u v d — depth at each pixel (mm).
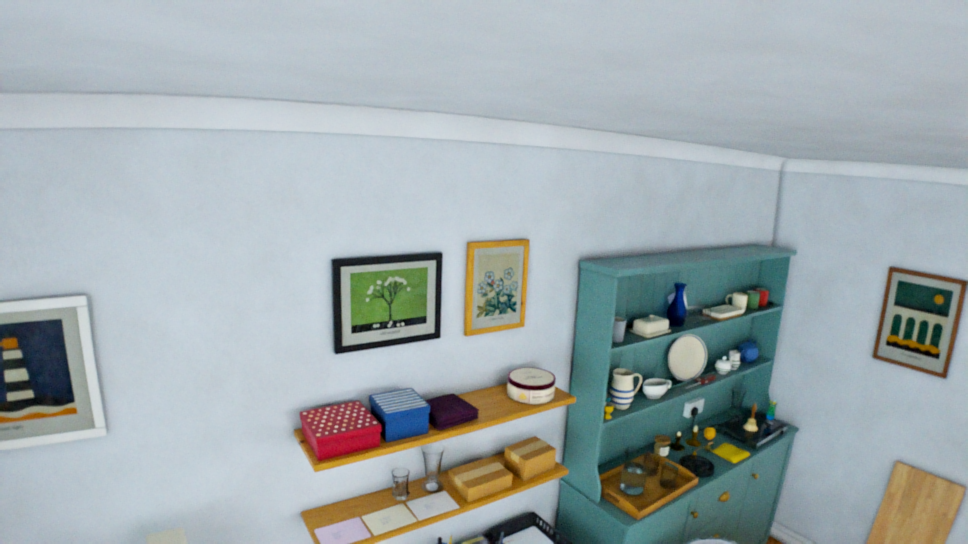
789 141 1915
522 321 2094
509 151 1935
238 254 1485
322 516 1720
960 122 951
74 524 1333
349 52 804
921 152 1712
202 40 701
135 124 1266
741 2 472
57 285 1231
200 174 1387
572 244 2195
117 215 1288
